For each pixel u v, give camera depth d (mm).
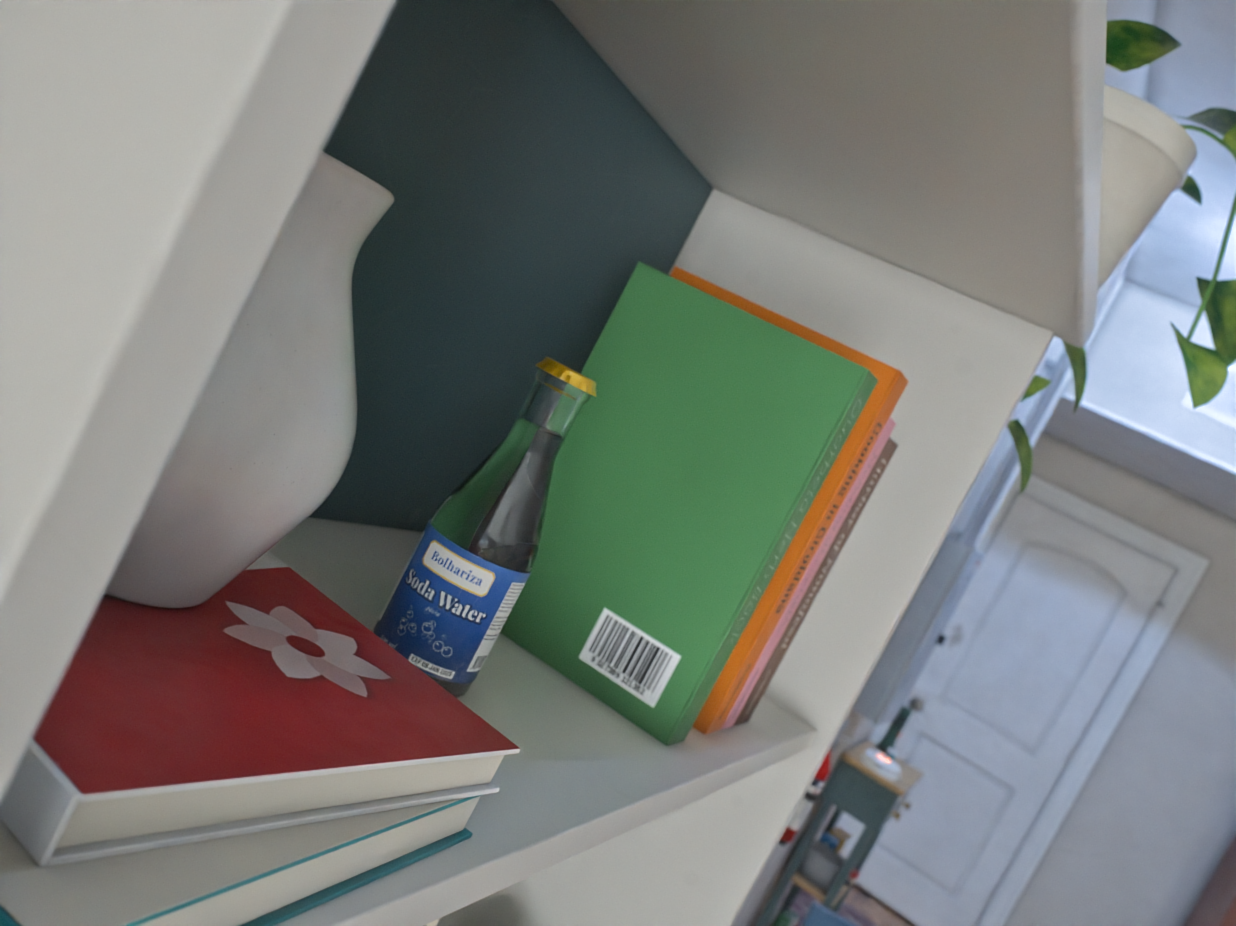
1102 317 4124
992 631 5290
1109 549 5139
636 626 645
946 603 3370
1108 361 4132
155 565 335
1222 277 3626
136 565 333
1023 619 5244
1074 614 5161
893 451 761
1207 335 4014
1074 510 5208
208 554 341
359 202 346
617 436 666
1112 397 4110
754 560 623
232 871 271
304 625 402
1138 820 4945
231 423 319
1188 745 4908
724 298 725
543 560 674
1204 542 4991
